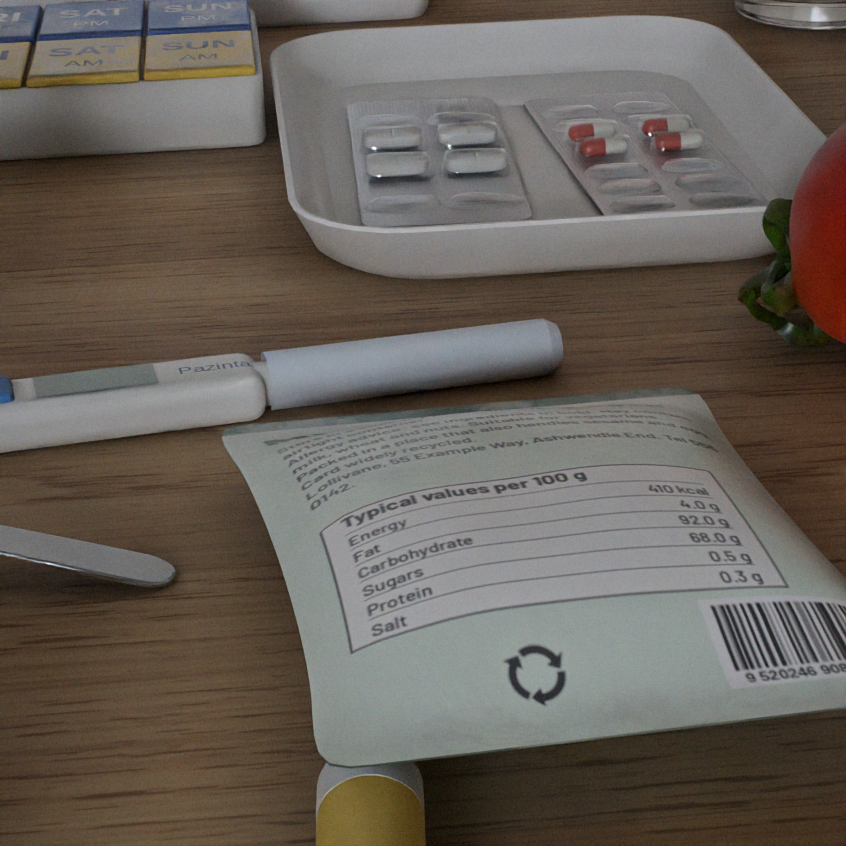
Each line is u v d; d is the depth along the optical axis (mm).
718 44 668
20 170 615
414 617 323
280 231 560
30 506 416
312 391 451
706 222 515
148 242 555
